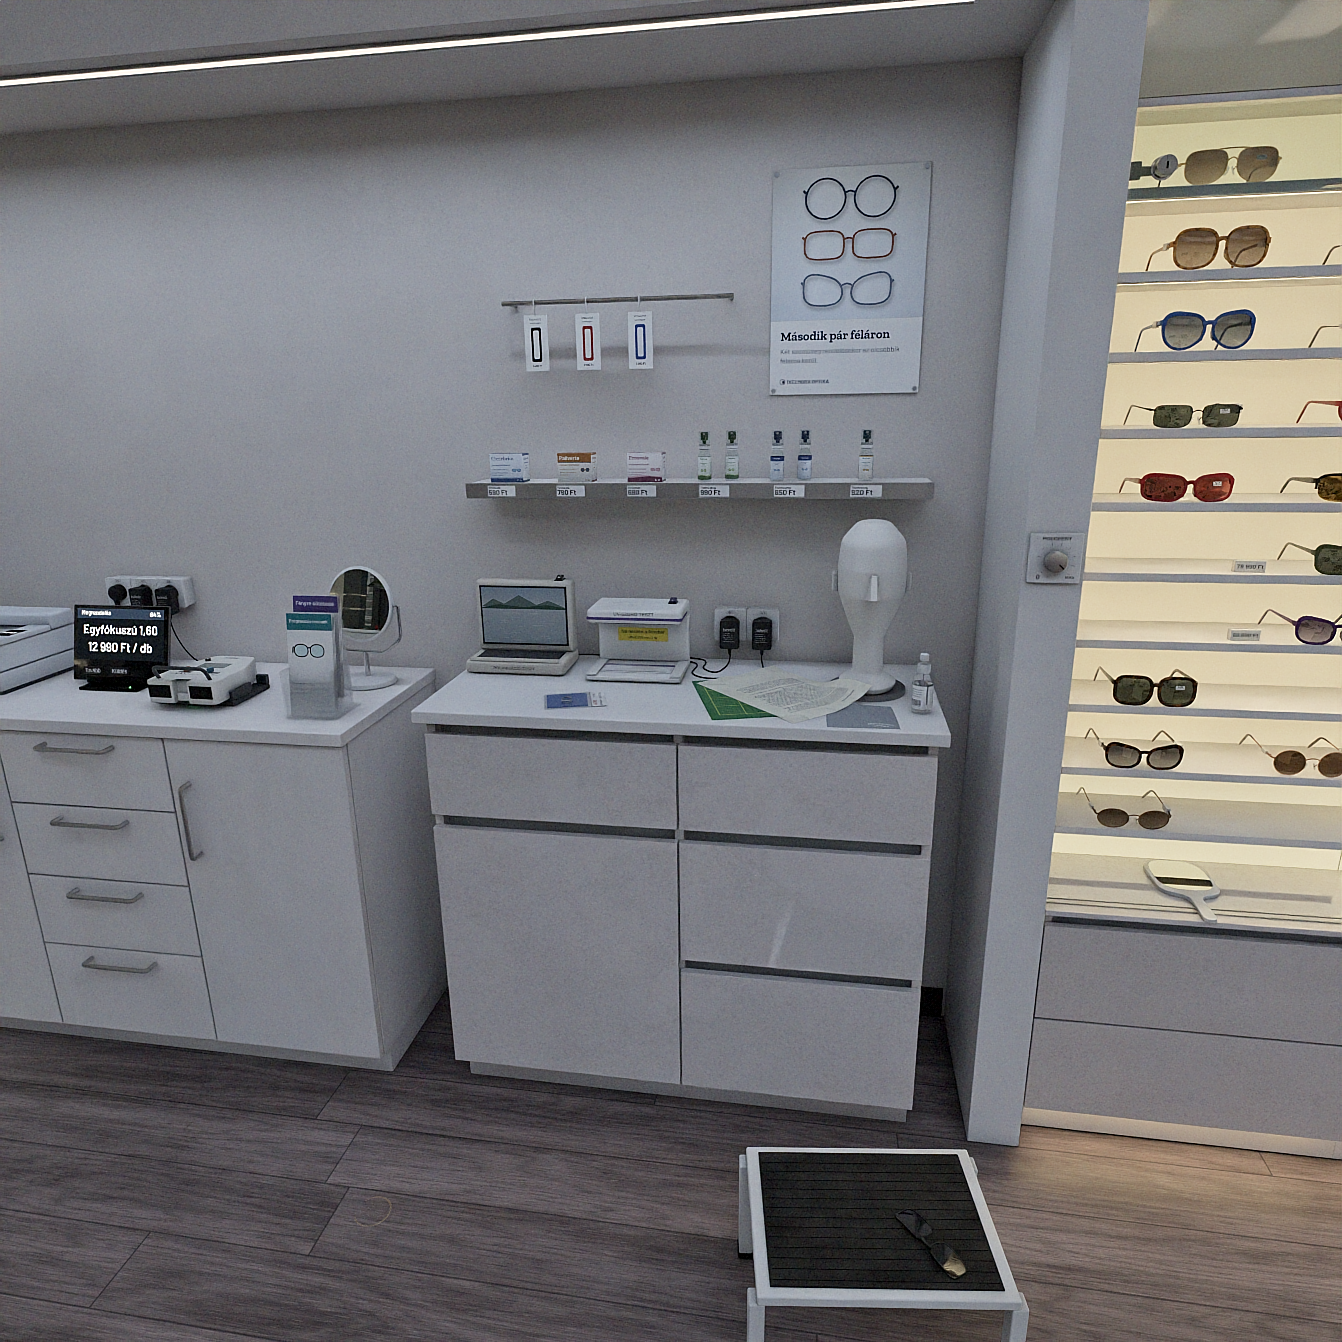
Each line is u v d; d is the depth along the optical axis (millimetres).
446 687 1905
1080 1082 1796
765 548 2008
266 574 2235
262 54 1594
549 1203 1750
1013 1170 1806
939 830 2122
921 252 1789
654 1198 1757
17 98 1805
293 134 1934
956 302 1807
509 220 1908
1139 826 1727
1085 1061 1782
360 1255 1650
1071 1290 1563
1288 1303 1534
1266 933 1694
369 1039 2010
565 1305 1552
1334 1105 1719
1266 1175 1784
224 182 1986
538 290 1937
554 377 1982
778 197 1805
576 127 1836
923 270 1797
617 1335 1501
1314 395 1603
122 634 2118
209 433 2157
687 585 2062
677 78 1758
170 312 2090
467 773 1796
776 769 1683
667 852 1770
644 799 1746
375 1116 1971
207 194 2000
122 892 2013
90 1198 1779
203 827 1926
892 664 2011
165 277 2069
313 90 1789
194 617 2303
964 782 2060
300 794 1861
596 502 2044
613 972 1868
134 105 1859
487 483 1936
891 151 1753
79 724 1891
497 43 1561
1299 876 1805
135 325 2113
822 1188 1506
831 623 2030
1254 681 1754
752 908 1772
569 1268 1618
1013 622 1594
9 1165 1860
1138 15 1304
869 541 1689
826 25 1518
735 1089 1898
